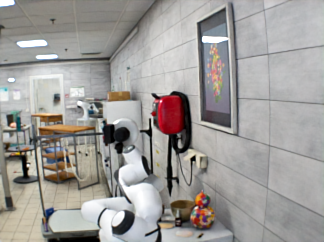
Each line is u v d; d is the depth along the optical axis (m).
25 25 3.799
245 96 1.491
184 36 2.347
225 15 1.612
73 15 3.598
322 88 0.932
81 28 4.463
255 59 1.370
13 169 6.019
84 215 1.328
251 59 1.406
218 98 1.794
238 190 1.596
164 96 2.357
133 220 1.058
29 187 4.857
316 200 0.963
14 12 3.062
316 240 0.935
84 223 2.864
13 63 8.386
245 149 1.515
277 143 1.230
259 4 1.277
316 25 0.924
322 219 0.918
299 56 1.046
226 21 1.608
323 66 0.917
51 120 8.013
